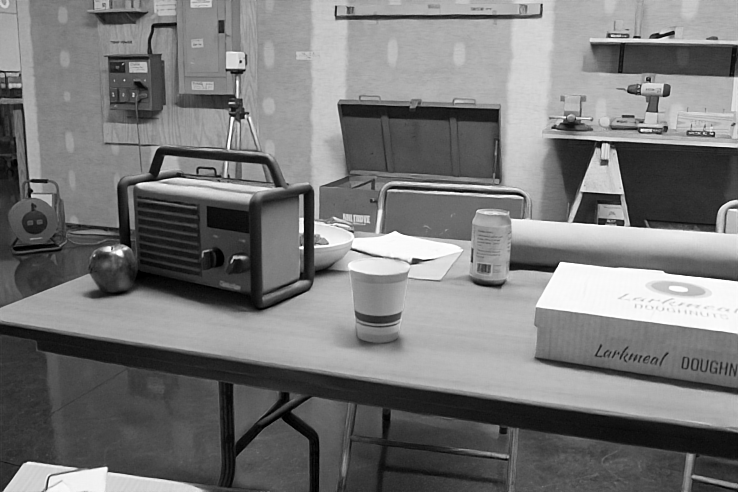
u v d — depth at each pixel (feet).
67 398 7.761
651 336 2.655
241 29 14.515
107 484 2.837
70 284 3.746
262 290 3.368
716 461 6.662
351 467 6.515
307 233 3.664
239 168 11.850
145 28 15.226
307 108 14.488
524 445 6.960
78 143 16.515
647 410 2.406
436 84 13.541
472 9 12.895
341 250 4.031
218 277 3.536
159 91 15.306
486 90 13.264
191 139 15.440
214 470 6.409
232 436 3.925
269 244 3.432
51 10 15.984
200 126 15.300
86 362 8.764
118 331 3.069
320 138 14.537
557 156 13.106
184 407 7.633
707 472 6.468
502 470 6.500
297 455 6.706
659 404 2.452
